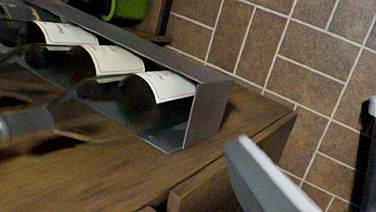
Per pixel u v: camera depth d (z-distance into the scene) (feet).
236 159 0.256
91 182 0.861
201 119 1.328
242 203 0.275
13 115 0.675
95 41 1.488
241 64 3.090
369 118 2.843
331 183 3.148
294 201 0.186
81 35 1.410
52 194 0.750
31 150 0.867
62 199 0.751
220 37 3.079
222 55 3.128
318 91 2.923
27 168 0.792
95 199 0.805
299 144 3.136
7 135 0.651
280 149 2.617
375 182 2.344
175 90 1.228
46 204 0.711
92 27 1.384
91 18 1.577
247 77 3.109
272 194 0.196
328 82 2.869
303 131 3.083
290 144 3.168
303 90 2.966
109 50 1.271
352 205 3.145
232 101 2.221
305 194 3.279
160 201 0.978
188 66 1.373
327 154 3.073
